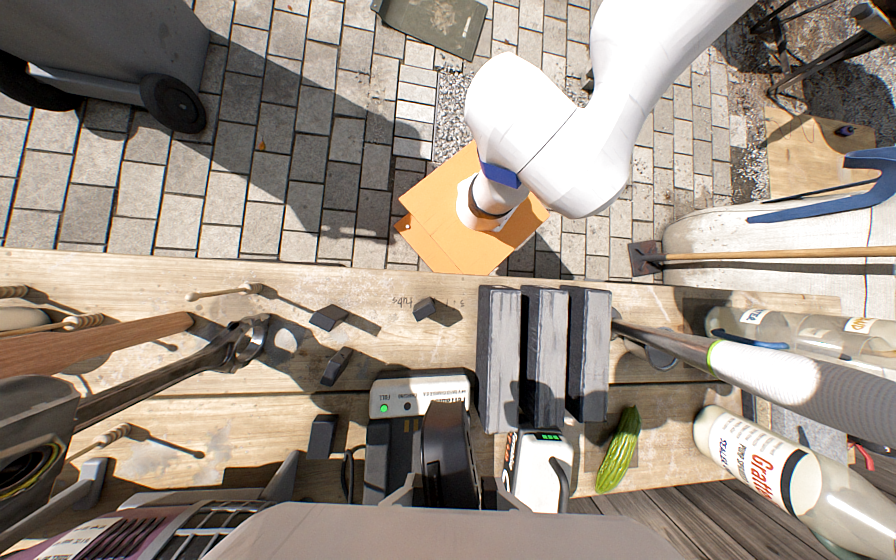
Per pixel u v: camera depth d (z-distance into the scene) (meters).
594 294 0.383
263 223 0.944
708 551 0.390
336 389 0.378
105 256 0.336
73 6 0.589
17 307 0.300
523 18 1.229
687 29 0.178
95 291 0.331
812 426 0.477
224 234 0.918
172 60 0.825
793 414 0.470
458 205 0.597
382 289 0.401
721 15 0.173
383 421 0.329
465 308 0.425
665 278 1.229
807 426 0.475
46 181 0.831
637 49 0.190
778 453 0.385
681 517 0.443
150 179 0.885
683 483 0.482
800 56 1.600
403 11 1.104
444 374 0.384
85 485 0.303
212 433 0.344
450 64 1.133
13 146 0.822
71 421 0.146
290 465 0.337
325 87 1.026
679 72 0.205
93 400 0.173
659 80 0.201
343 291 0.390
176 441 0.336
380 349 0.394
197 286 0.354
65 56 0.674
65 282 0.326
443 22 1.137
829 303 0.594
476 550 0.087
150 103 0.748
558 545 0.090
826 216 0.760
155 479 0.329
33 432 0.132
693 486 0.512
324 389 0.375
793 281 0.804
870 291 0.669
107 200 0.857
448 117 1.107
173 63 0.830
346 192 1.011
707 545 0.399
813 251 0.704
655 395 0.484
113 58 0.681
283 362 0.367
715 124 1.421
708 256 0.962
